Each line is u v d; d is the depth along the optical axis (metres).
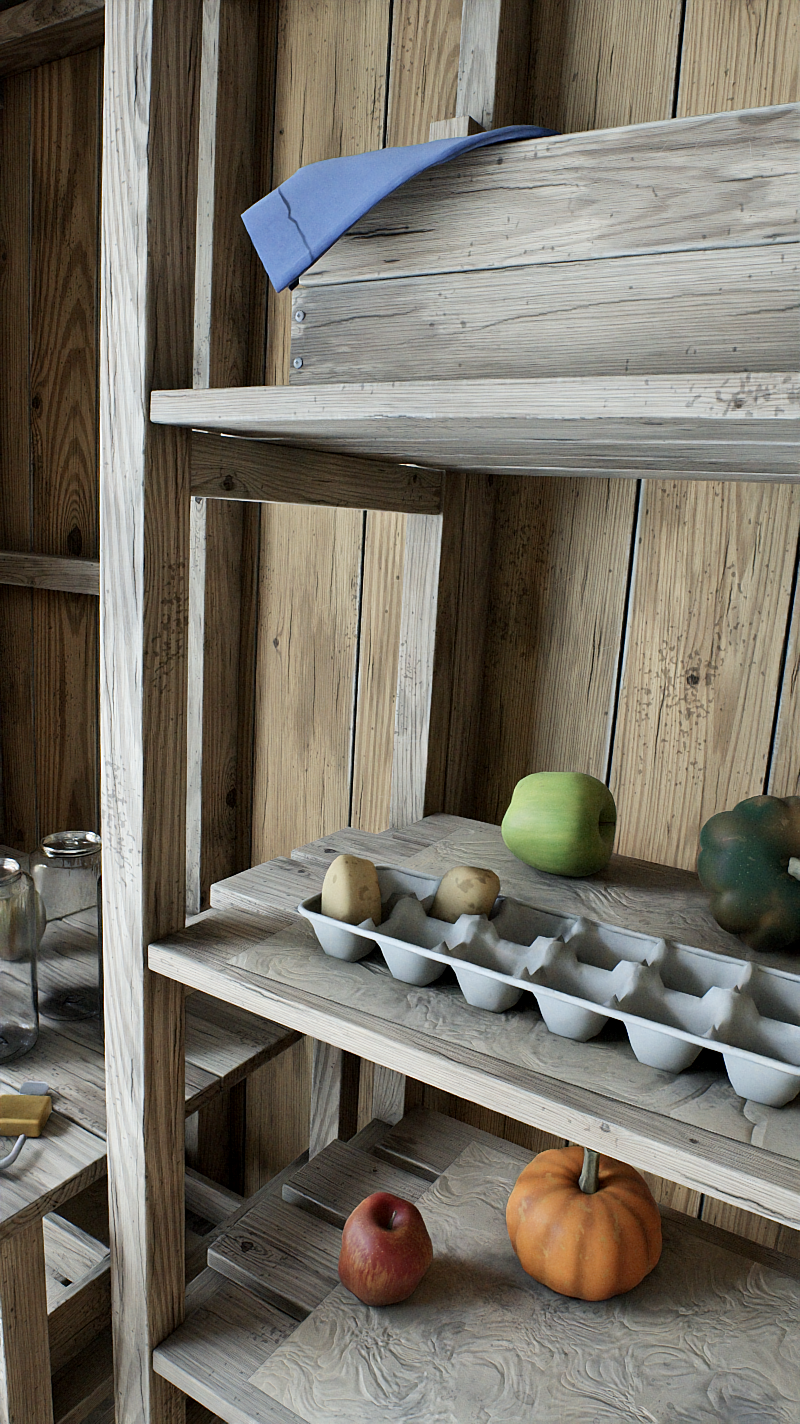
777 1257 0.759
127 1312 0.642
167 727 0.563
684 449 0.484
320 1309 0.683
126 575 0.535
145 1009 0.584
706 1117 0.430
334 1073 0.968
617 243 0.398
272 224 0.454
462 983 0.515
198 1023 0.858
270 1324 0.667
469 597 0.874
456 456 0.630
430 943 0.566
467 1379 0.630
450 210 0.434
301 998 0.521
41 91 1.137
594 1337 0.671
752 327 0.374
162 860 0.577
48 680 1.284
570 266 0.410
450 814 0.875
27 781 1.342
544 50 0.805
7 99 1.171
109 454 0.529
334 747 1.038
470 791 0.941
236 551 1.058
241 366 1.017
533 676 0.899
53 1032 0.826
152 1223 0.621
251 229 0.459
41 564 1.163
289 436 0.553
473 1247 0.753
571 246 0.408
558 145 0.404
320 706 1.040
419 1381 0.627
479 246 0.429
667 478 0.712
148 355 0.505
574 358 0.415
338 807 1.047
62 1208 1.111
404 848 0.773
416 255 0.446
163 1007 0.598
